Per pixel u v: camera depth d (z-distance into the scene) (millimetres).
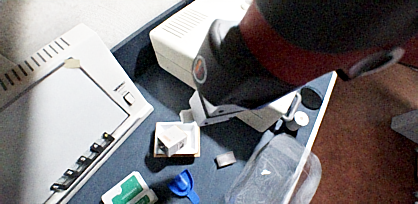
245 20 115
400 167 1233
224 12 484
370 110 1499
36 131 261
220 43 108
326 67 95
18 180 266
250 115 420
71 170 351
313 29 75
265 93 131
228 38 112
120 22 398
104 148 406
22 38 250
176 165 429
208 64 118
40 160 286
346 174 1206
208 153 447
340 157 1272
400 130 1360
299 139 471
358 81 1674
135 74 536
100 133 384
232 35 116
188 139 442
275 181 413
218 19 121
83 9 308
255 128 456
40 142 274
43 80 239
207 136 470
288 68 103
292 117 440
